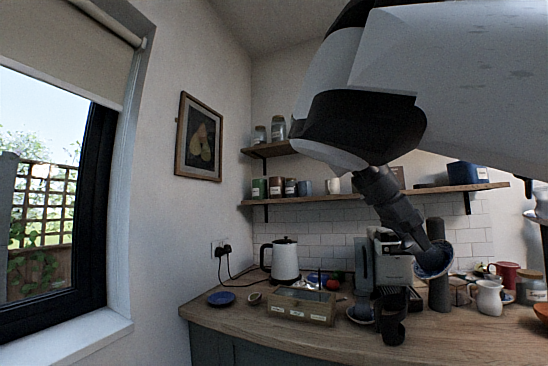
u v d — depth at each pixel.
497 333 0.367
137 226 0.548
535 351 0.290
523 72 0.052
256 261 1.222
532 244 0.667
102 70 0.519
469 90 0.065
